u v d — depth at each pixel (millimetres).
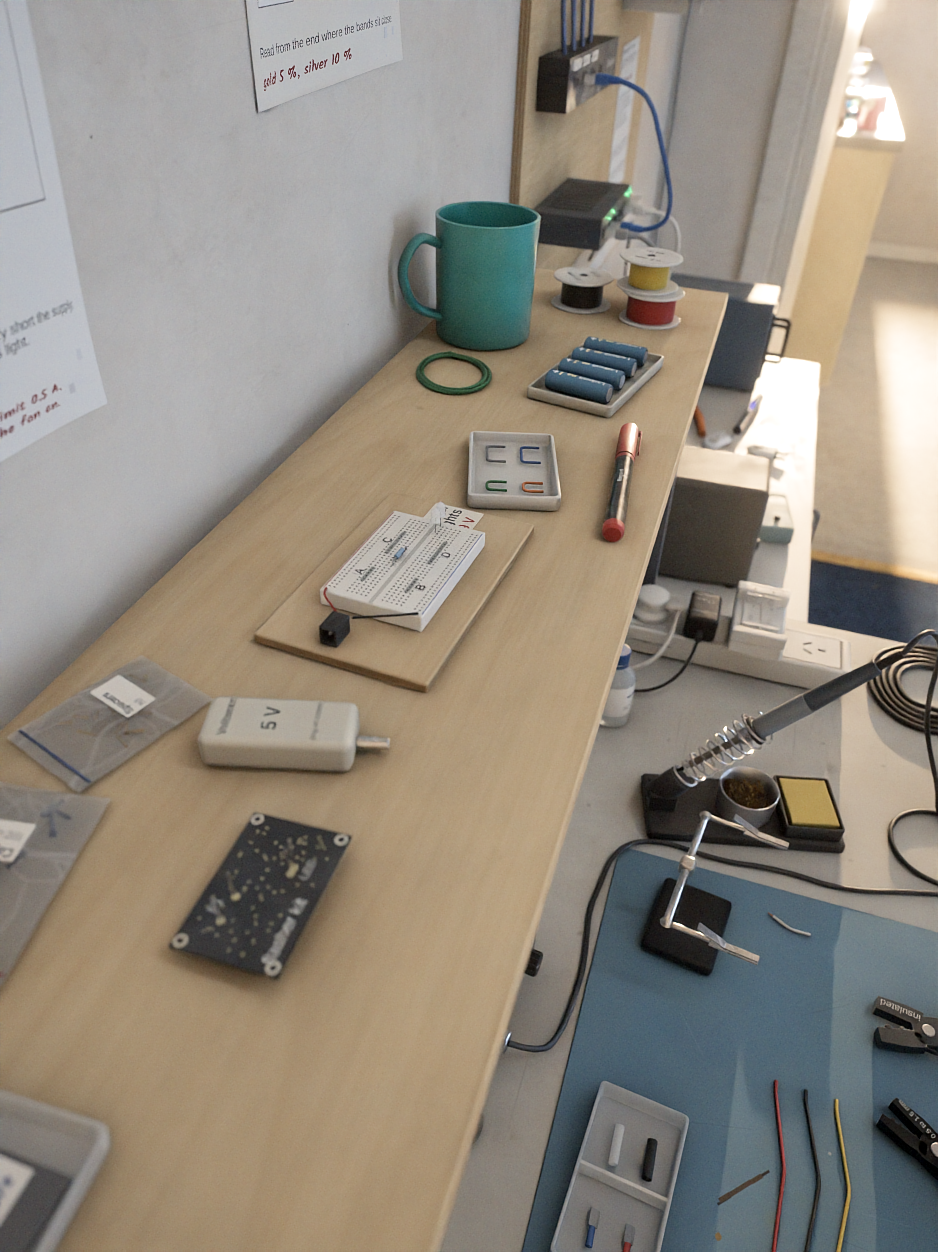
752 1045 659
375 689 415
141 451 463
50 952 306
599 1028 665
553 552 510
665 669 991
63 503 416
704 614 964
